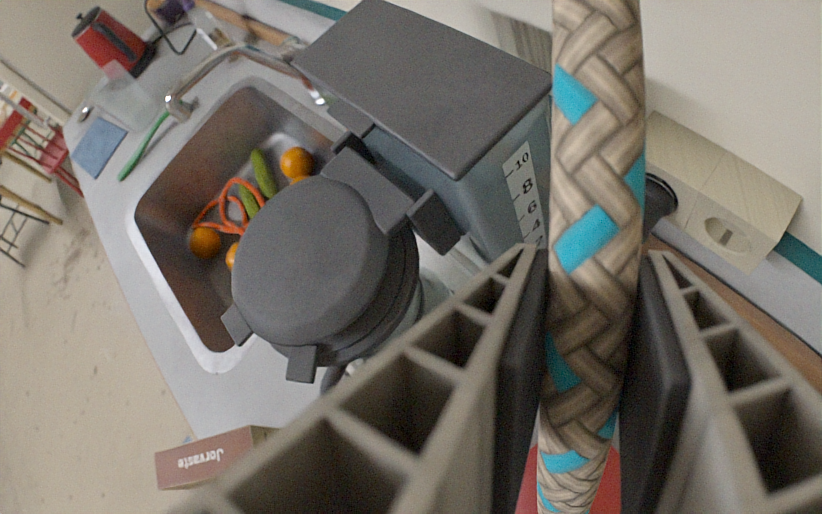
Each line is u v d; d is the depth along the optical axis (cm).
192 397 64.6
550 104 42.3
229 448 38.2
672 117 30.7
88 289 229.1
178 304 72.3
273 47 92.0
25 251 280.8
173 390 66.3
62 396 206.6
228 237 96.2
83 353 211.4
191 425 62.8
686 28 23.2
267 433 40.3
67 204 276.4
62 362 216.2
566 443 5.8
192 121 92.0
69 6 107.2
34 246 276.7
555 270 5.3
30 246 279.7
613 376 5.4
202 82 97.2
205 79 97.3
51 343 226.5
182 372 67.0
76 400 201.2
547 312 5.7
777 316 38.5
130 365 194.9
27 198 313.9
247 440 37.9
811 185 24.0
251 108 94.6
